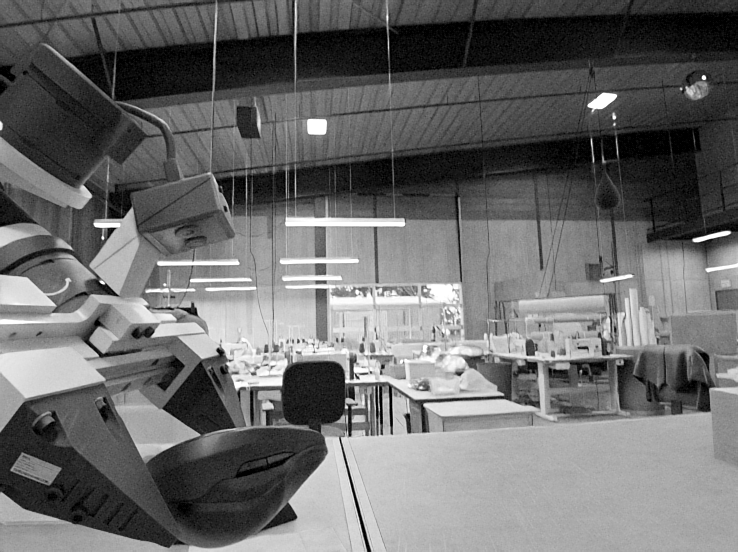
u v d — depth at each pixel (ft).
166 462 0.605
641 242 46.809
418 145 41.214
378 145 39.726
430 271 43.938
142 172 37.330
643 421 4.050
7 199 0.785
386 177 43.465
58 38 20.080
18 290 0.593
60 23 19.378
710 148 46.613
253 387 12.417
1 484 0.470
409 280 43.612
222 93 22.479
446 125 38.063
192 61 22.661
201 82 22.589
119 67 22.216
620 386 20.130
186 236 0.801
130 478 0.542
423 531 2.001
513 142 44.487
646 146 47.050
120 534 0.531
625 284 46.065
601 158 46.268
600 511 2.126
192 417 0.891
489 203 45.373
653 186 47.704
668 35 26.052
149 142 31.975
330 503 2.370
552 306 29.651
